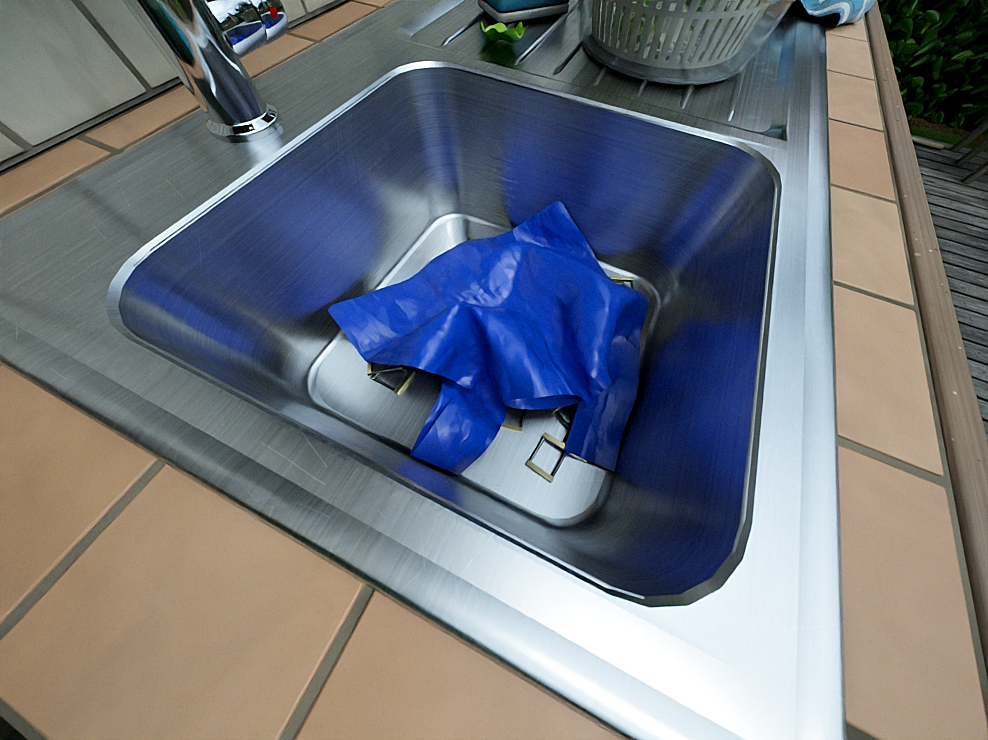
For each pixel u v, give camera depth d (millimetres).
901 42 1903
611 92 299
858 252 207
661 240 350
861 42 366
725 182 278
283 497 125
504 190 384
